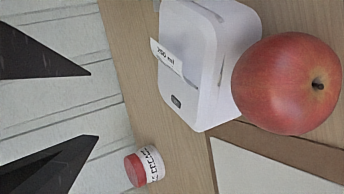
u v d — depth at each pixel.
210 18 0.231
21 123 0.518
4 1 0.495
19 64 0.105
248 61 0.189
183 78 0.250
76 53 0.551
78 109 0.564
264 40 0.191
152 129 0.509
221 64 0.243
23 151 0.518
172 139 0.455
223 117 0.284
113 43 0.546
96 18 0.565
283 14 0.229
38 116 0.526
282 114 0.177
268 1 0.237
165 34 0.281
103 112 0.579
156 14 0.388
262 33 0.252
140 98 0.514
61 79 0.541
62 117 0.552
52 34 0.531
